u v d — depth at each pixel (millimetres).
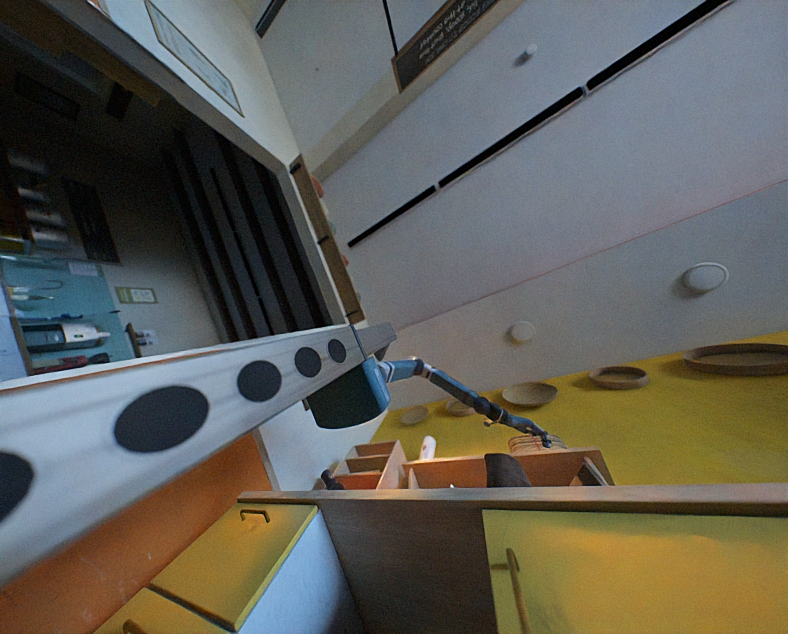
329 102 2769
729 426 882
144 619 457
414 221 2504
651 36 1607
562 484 859
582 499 345
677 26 1500
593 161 1819
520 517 367
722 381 1114
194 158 4076
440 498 450
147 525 700
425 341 2246
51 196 3084
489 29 1977
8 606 489
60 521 120
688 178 1617
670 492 310
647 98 1653
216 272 4228
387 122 2474
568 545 307
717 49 1493
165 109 3704
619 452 955
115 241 3532
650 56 1621
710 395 1060
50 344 2431
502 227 2149
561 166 1908
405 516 489
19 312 2354
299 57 2871
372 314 2888
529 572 295
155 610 468
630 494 326
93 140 3735
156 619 446
